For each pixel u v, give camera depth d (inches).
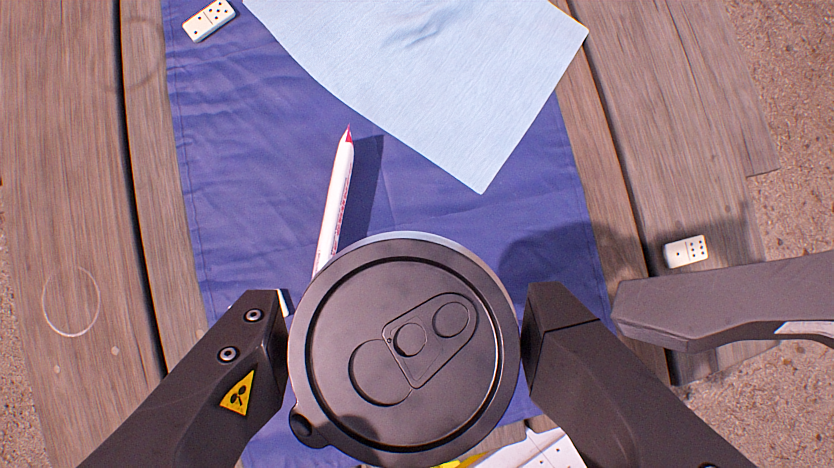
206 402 3.92
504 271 17.16
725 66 32.48
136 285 16.12
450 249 4.77
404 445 4.70
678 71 18.59
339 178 15.29
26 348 15.51
